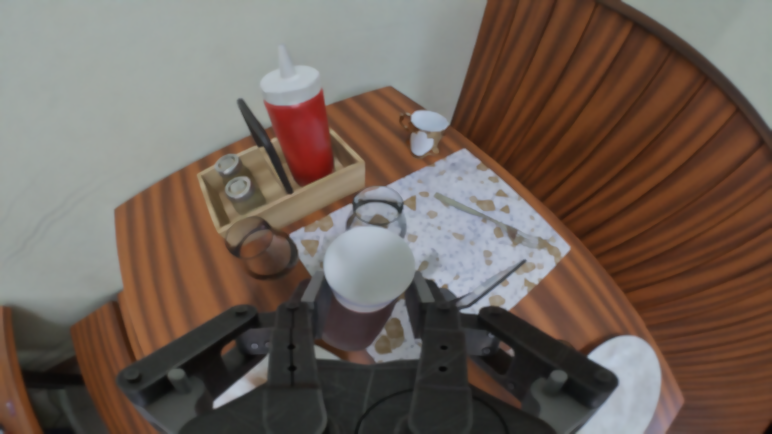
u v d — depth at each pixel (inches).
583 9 12.59
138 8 7.42
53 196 11.24
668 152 13.43
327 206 15.94
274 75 10.08
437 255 14.29
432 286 4.77
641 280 20.61
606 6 10.48
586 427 7.80
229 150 18.50
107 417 12.93
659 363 9.18
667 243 16.36
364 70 21.61
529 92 23.65
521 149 29.42
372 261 4.52
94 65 8.16
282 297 12.93
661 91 11.39
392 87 23.01
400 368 2.41
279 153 16.47
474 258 14.19
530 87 23.14
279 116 10.56
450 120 37.48
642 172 16.80
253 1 11.43
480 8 20.37
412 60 23.33
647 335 10.62
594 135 19.84
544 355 2.28
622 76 13.89
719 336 9.42
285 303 3.70
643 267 19.99
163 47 10.56
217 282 13.16
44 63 5.28
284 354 2.29
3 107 4.28
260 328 3.25
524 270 13.75
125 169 15.15
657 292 18.61
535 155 28.03
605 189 21.60
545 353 2.31
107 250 18.95
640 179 17.29
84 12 5.12
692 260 13.67
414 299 4.27
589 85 17.32
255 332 3.23
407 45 21.27
